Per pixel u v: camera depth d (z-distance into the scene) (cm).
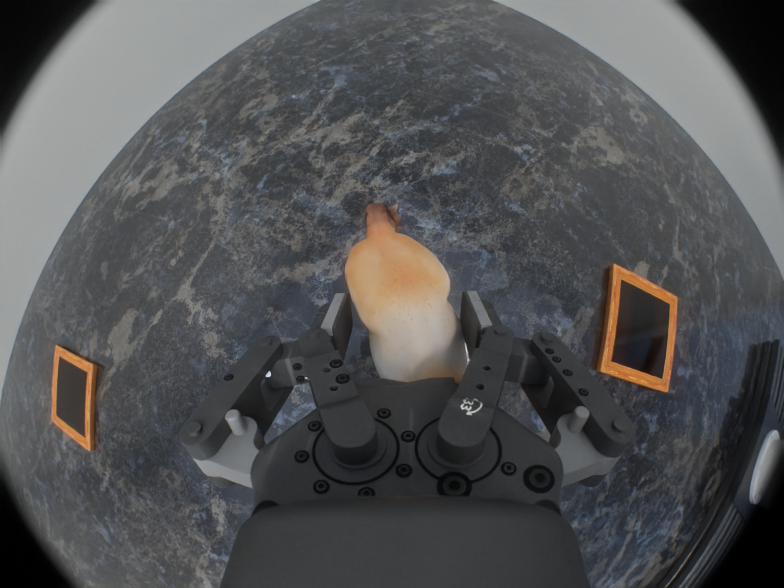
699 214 28.8
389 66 33.1
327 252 27.7
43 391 24.9
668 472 22.2
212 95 33.3
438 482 6.2
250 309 26.8
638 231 28.0
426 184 29.0
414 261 14.4
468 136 30.3
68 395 24.2
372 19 36.3
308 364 9.5
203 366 25.8
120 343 26.3
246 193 29.3
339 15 37.0
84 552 19.6
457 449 6.3
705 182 30.2
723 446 21.8
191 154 30.9
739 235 28.3
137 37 20.7
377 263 14.5
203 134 31.5
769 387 19.6
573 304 26.4
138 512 22.3
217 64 35.1
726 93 18.8
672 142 31.6
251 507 23.1
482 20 36.5
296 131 30.8
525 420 24.5
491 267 27.2
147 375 25.6
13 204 18.3
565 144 30.3
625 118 32.0
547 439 24.0
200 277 27.5
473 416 7.0
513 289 26.8
